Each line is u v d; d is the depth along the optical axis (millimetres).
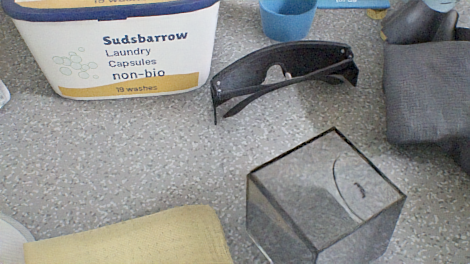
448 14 530
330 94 549
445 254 434
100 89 535
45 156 503
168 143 511
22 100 549
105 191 477
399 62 486
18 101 549
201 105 542
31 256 400
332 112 533
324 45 533
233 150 504
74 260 405
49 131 522
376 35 606
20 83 565
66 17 460
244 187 478
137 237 417
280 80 563
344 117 529
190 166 493
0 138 517
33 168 494
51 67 512
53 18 460
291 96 548
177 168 492
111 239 415
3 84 545
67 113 537
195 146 508
